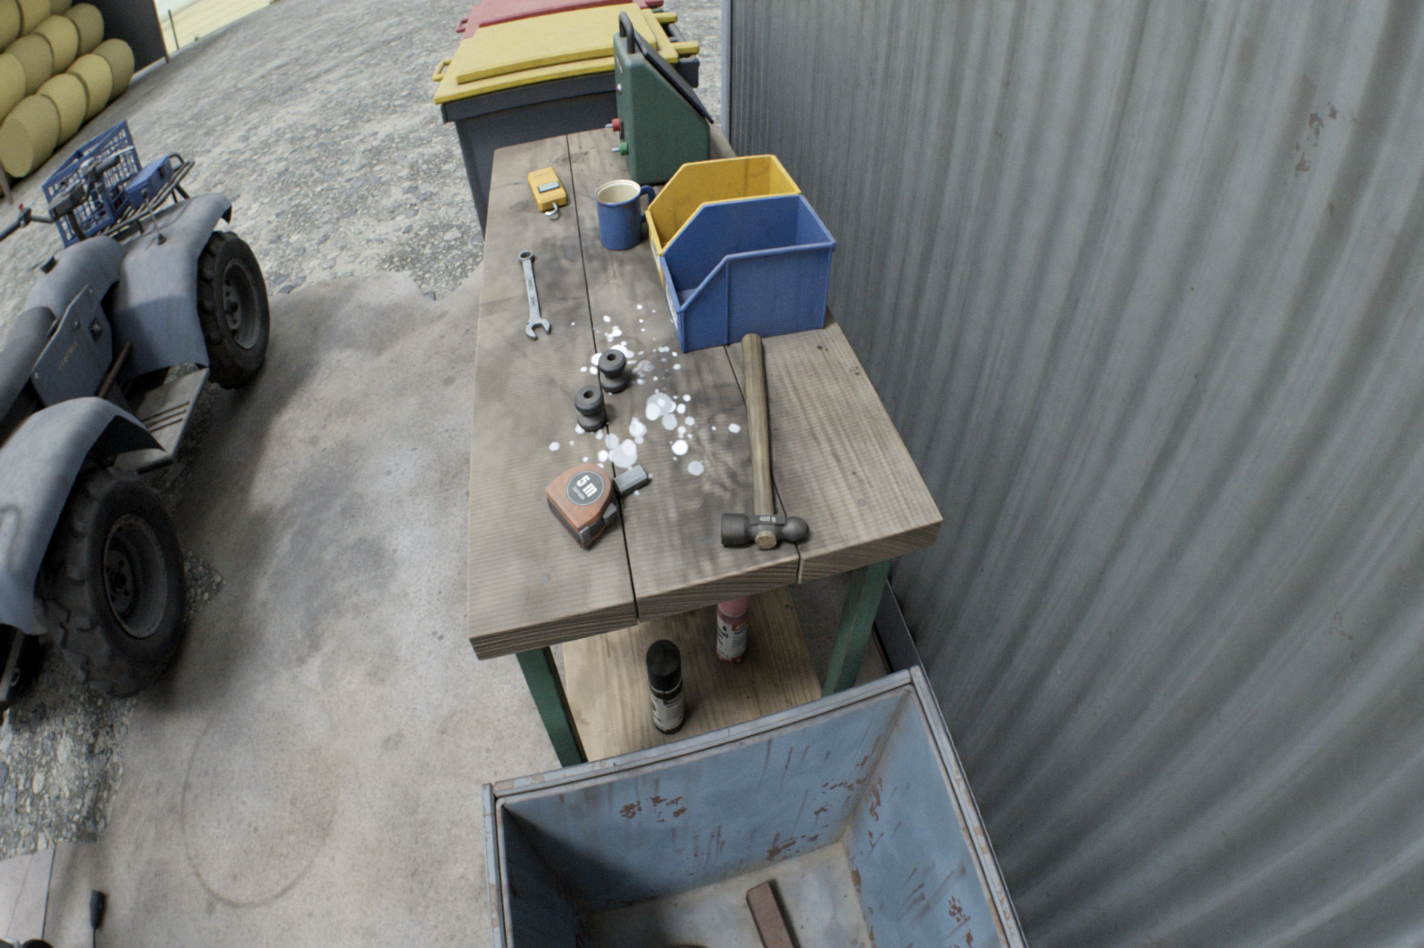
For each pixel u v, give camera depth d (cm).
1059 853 90.7
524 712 152.5
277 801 132.7
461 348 242.4
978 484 107.4
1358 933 33.0
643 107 118.2
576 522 70.7
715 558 72.4
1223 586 55.9
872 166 128.1
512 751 146.1
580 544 72.1
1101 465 76.1
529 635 68.4
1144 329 64.6
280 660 157.7
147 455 163.4
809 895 116.8
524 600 68.9
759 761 90.8
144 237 178.7
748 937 112.2
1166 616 65.6
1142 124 56.8
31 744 127.0
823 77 142.3
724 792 94.1
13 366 113.6
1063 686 89.4
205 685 150.4
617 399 88.7
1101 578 77.8
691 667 129.2
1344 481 38.8
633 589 74.9
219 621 164.2
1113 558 74.8
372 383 231.5
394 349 244.4
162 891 112.1
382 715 150.0
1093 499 77.6
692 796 92.2
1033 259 83.8
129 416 140.1
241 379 223.0
